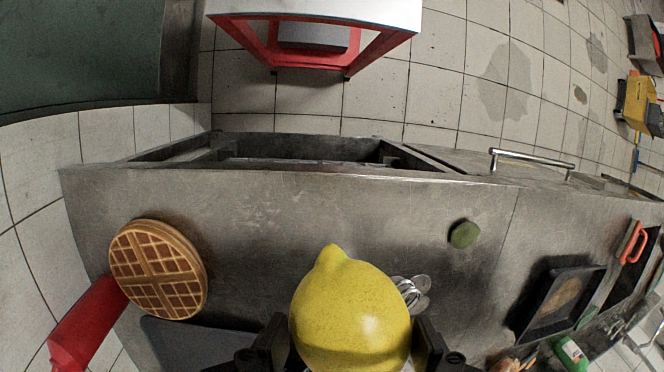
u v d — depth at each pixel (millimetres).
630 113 1011
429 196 353
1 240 159
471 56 1075
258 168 328
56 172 290
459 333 474
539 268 436
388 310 131
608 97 1167
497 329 491
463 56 1074
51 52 264
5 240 168
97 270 356
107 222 327
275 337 125
